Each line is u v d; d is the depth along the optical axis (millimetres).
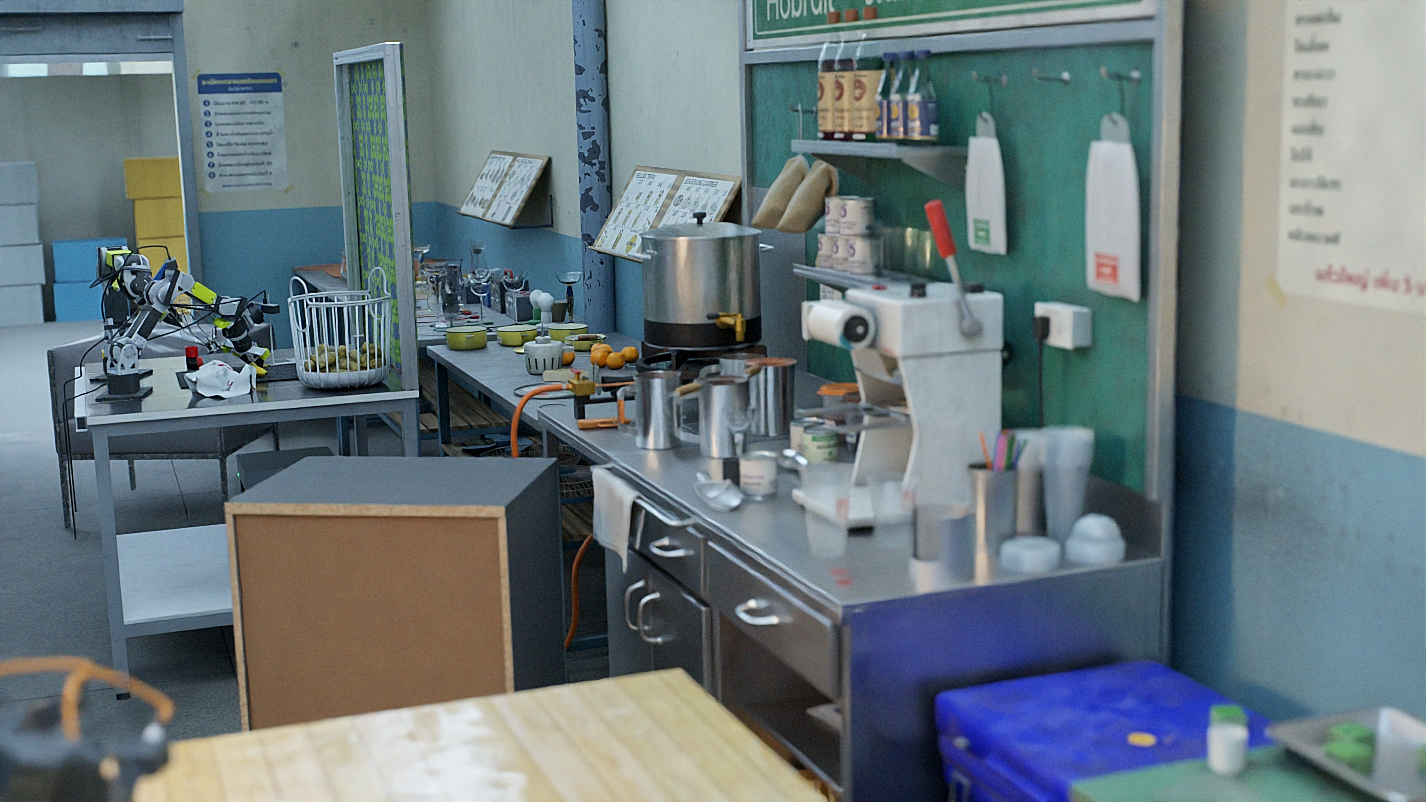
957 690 2787
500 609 3531
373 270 5203
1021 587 2847
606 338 6080
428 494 3595
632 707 2586
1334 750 2127
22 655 5285
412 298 4954
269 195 8967
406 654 3580
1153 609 2947
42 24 8381
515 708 2595
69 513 6884
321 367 5038
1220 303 2954
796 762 3455
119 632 4832
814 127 4158
